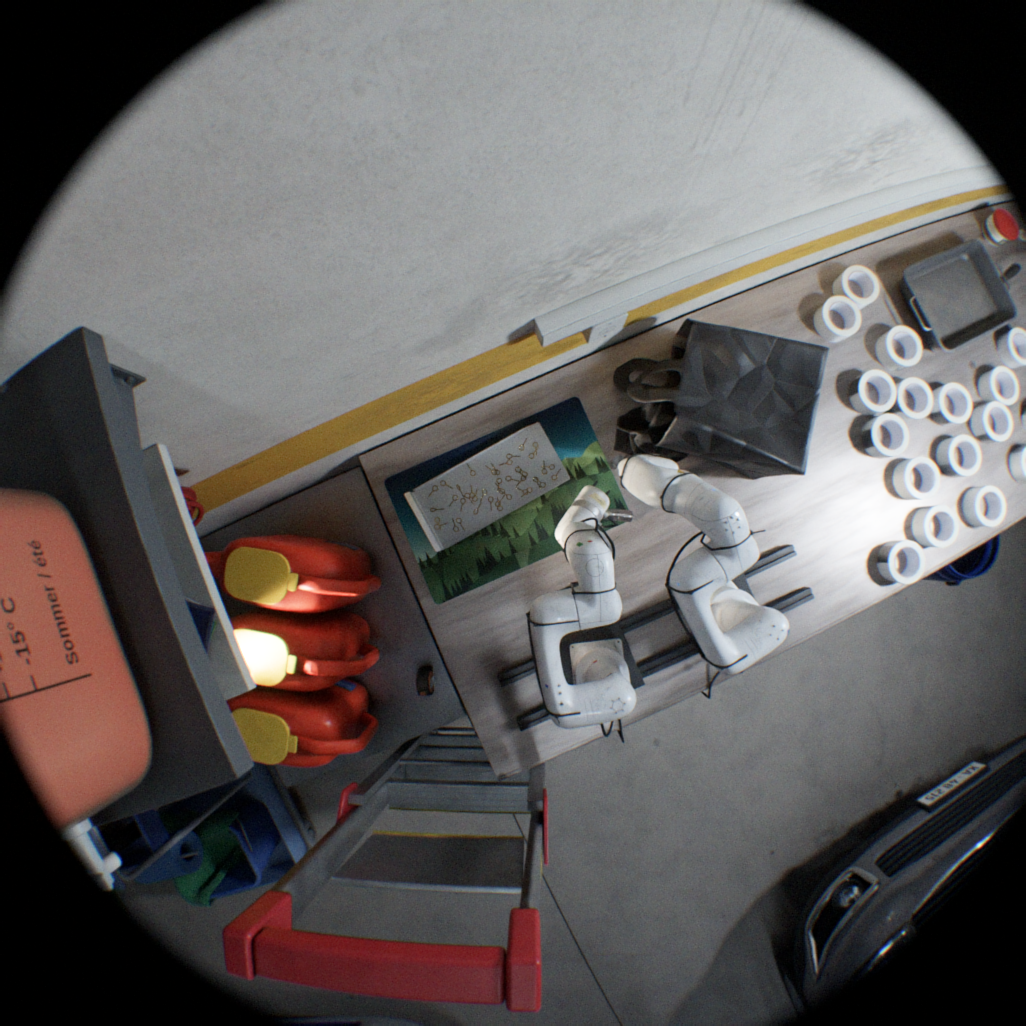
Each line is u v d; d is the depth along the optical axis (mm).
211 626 723
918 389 1252
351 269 571
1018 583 2125
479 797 1218
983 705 2097
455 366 1002
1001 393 1286
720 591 1160
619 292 938
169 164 331
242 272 490
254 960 490
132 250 390
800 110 588
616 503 1267
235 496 1175
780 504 1270
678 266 940
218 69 277
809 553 1264
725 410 1129
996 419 1273
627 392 1203
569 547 954
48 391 433
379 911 2054
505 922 2053
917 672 2106
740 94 522
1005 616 2117
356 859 866
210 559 1094
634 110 495
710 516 845
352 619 1273
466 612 1256
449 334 853
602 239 751
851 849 2066
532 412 1280
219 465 951
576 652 1211
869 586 1260
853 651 2111
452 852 929
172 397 647
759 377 1124
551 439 1275
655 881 2062
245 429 854
